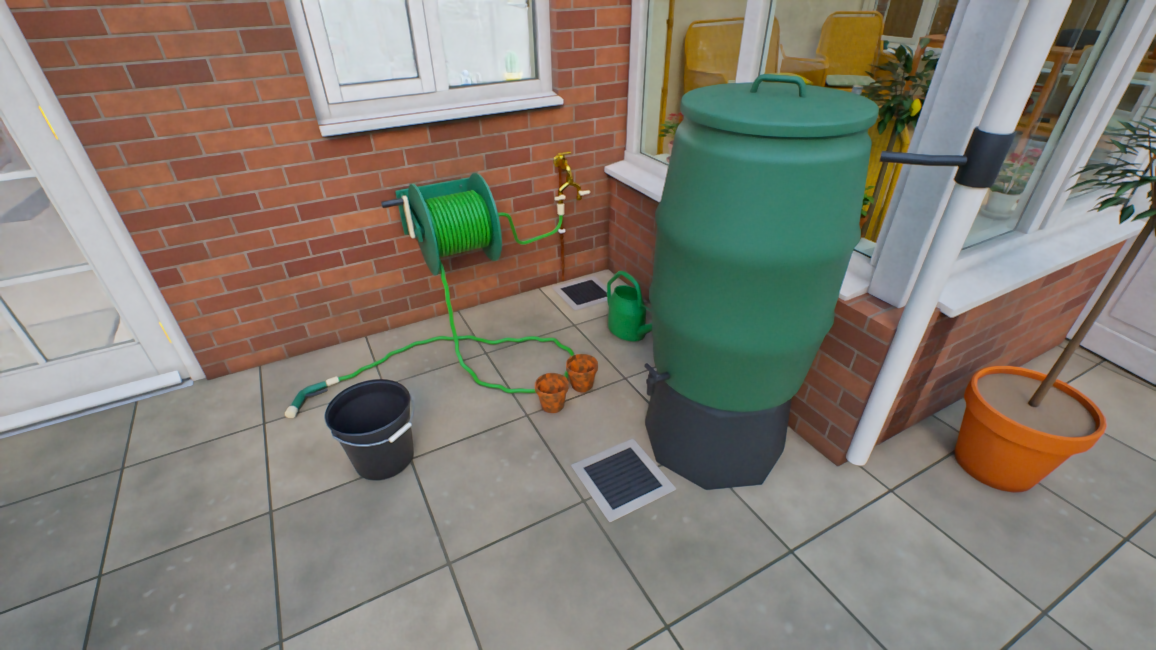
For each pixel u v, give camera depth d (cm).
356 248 226.6
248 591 148.7
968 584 147.4
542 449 190.3
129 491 177.7
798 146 113.5
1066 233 192.0
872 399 162.6
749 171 117.1
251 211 200.7
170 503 173.5
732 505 169.7
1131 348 216.9
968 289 162.4
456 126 221.0
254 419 205.0
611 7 227.0
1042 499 169.9
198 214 193.0
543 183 253.6
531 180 249.8
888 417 181.2
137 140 174.5
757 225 121.4
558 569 152.8
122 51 162.4
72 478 182.6
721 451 166.9
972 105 126.2
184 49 168.9
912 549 156.3
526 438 194.8
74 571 154.4
